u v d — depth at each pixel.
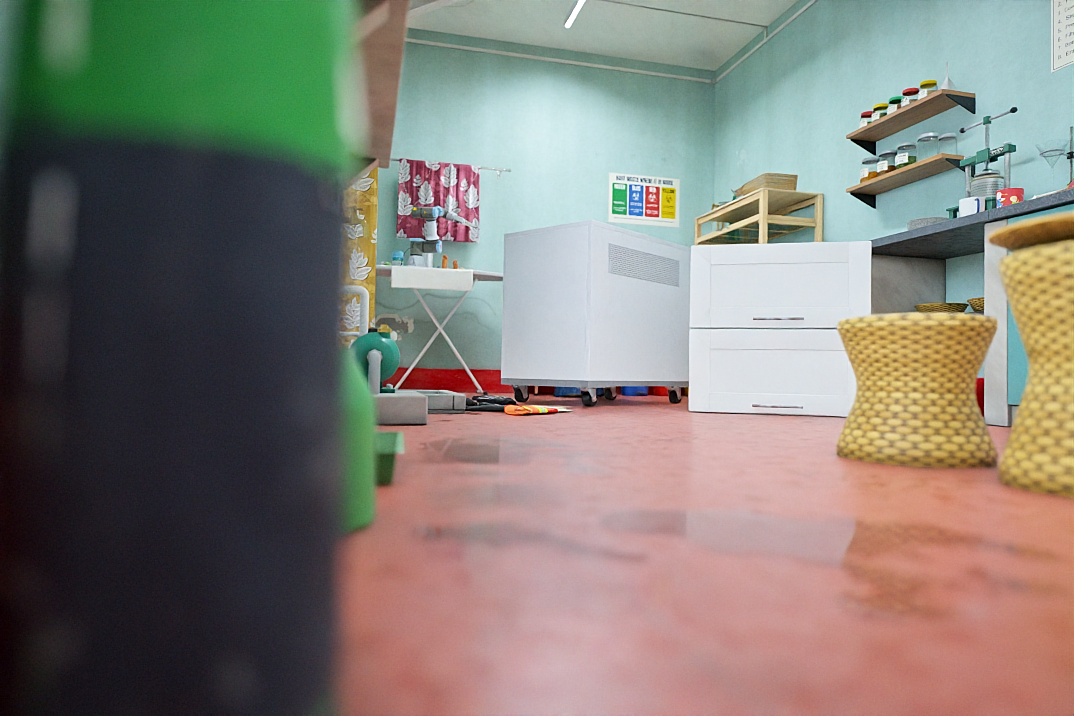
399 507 0.842
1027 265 1.082
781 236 4.885
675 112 5.793
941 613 0.498
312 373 0.229
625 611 0.489
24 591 0.200
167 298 0.212
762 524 0.787
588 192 5.585
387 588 0.530
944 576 0.593
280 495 0.223
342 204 0.246
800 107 4.709
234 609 0.216
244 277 0.219
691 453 1.488
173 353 0.212
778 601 0.518
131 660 0.208
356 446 0.702
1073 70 2.881
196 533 0.214
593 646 0.425
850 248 2.999
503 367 3.801
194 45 0.216
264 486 0.221
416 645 0.421
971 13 3.380
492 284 5.372
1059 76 2.939
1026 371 2.489
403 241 5.210
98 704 0.204
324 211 0.235
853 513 0.862
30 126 0.204
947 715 0.347
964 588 0.559
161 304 0.211
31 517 0.201
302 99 0.230
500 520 0.780
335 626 0.248
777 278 3.075
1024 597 0.539
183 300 0.213
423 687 0.366
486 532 0.721
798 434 2.042
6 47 0.214
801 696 0.364
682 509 0.865
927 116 3.591
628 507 0.871
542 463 1.276
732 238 5.377
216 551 0.215
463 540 0.685
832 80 4.389
